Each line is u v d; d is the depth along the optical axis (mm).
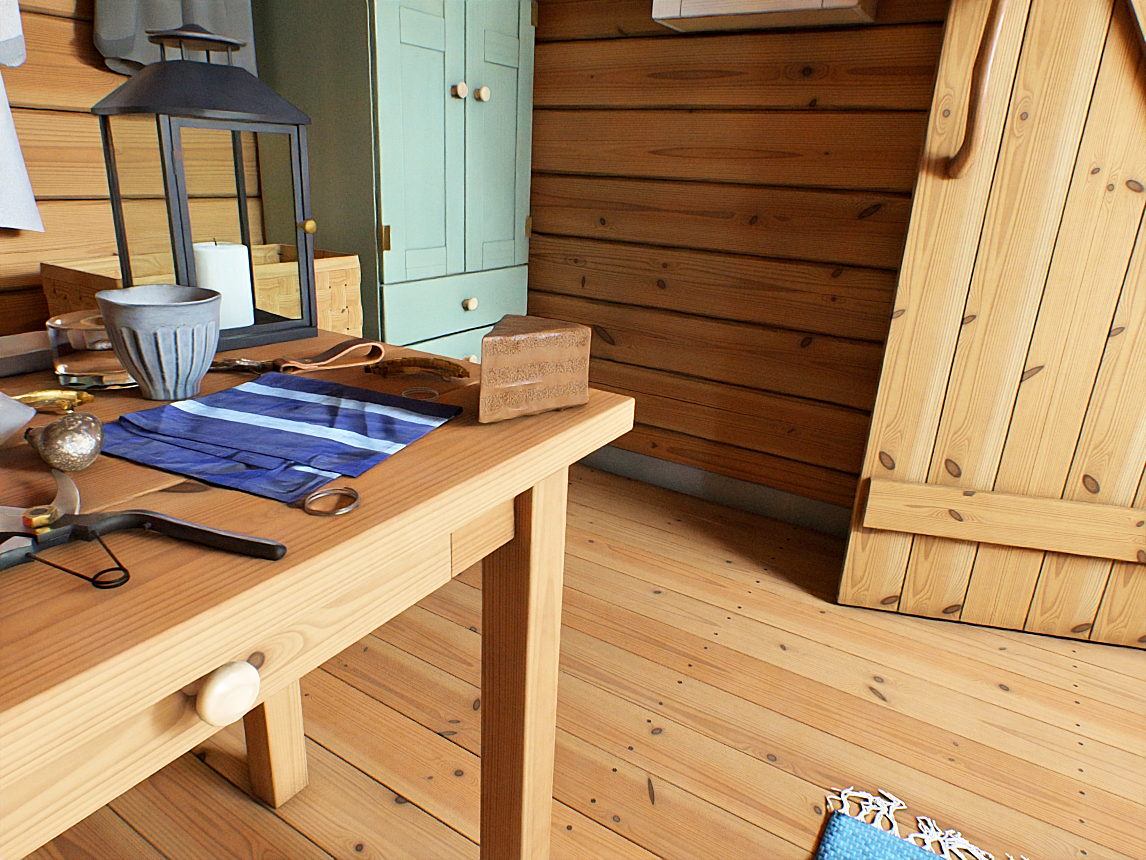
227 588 333
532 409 567
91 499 410
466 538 567
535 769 719
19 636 293
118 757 353
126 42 1375
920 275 1302
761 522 1892
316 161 1638
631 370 2035
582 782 1067
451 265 1798
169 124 636
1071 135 1188
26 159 1355
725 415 1919
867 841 984
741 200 1755
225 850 936
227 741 1110
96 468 449
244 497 421
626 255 1955
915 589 1485
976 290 1290
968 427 1365
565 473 643
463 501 455
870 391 1707
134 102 650
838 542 1807
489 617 671
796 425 1823
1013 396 1331
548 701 711
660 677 1297
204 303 553
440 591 1525
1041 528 1374
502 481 488
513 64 1836
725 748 1142
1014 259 1262
